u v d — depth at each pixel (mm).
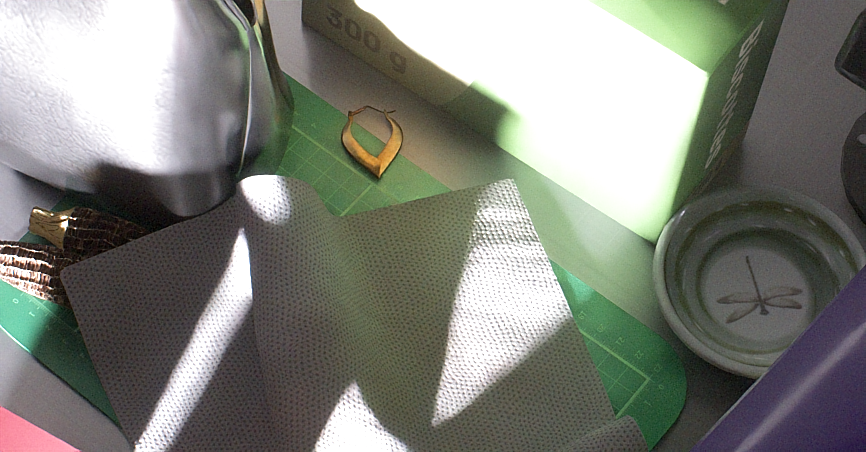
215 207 862
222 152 842
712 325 887
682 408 870
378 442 829
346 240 886
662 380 876
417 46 911
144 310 847
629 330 887
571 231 913
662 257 885
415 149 925
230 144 842
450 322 876
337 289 846
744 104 906
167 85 804
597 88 855
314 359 826
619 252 911
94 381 837
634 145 869
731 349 880
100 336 838
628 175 887
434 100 935
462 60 899
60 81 814
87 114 822
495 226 905
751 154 949
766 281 903
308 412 821
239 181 862
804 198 912
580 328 885
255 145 854
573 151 899
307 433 820
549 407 860
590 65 847
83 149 838
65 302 841
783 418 668
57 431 825
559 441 853
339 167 911
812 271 909
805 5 1002
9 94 829
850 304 695
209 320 858
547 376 868
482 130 929
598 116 869
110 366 838
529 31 854
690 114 831
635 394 871
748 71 872
